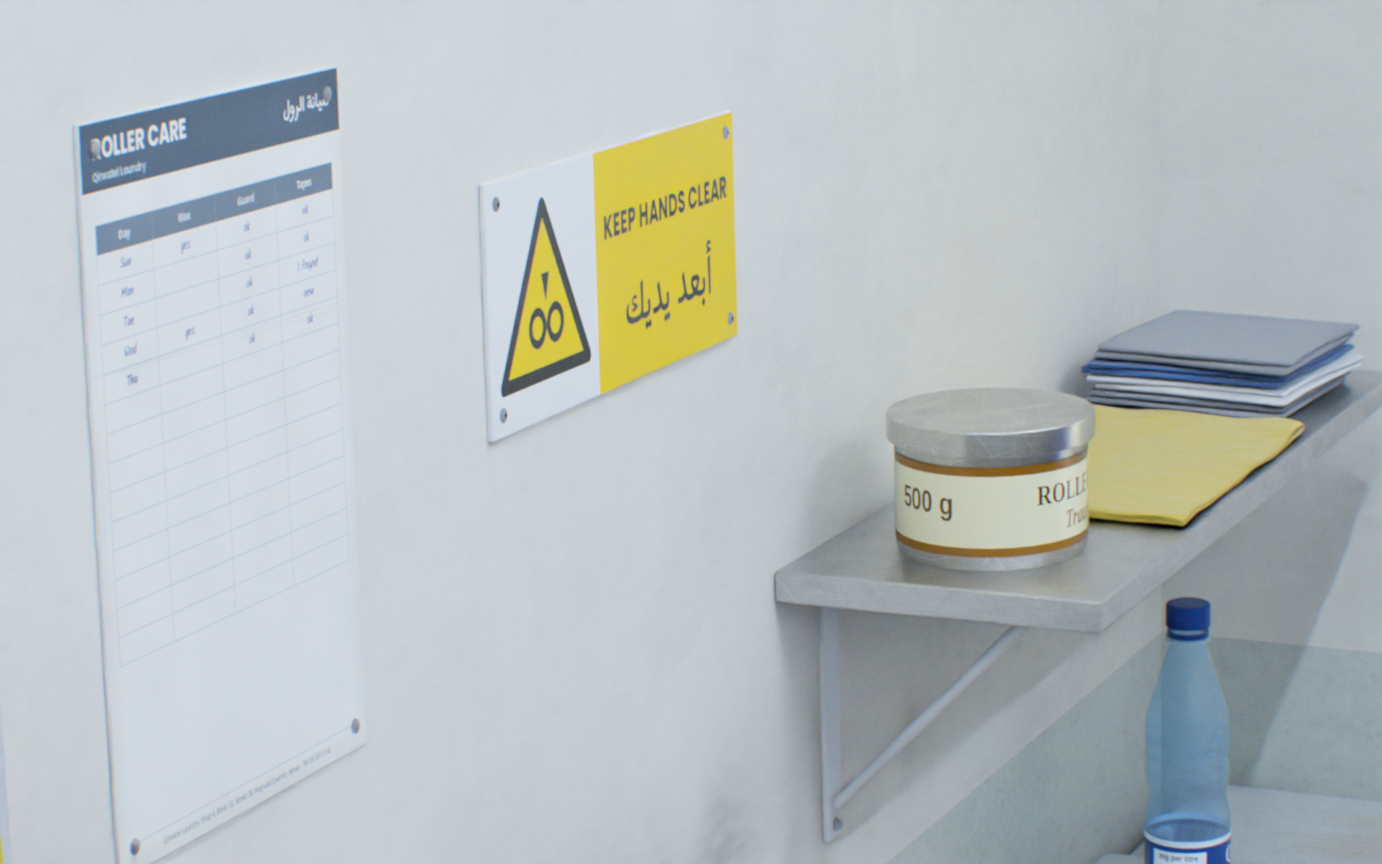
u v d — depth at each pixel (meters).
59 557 1.428
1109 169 2.627
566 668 1.851
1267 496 2.303
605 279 1.860
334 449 1.618
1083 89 2.564
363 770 1.663
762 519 2.074
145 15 1.463
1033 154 2.472
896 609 2.056
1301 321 2.590
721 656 2.031
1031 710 2.531
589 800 1.884
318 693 1.616
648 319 1.910
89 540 1.447
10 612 1.399
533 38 1.780
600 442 1.874
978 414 2.102
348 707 1.641
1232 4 2.689
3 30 1.373
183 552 1.507
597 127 1.851
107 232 1.442
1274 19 2.675
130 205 1.456
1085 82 2.567
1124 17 2.642
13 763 1.406
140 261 1.465
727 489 2.026
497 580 1.776
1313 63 2.666
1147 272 2.725
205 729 1.530
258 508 1.560
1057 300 2.534
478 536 1.755
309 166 1.584
